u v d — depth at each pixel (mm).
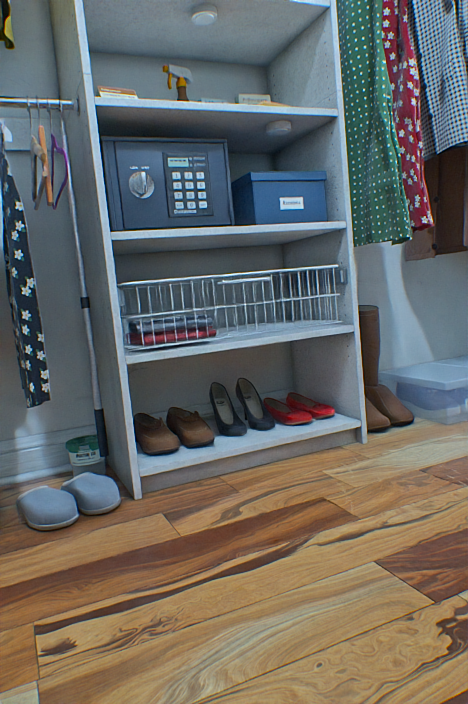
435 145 1769
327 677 683
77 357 1672
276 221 1520
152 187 1394
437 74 1690
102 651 778
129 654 766
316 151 1658
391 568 923
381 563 942
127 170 1370
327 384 1775
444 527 1052
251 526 1142
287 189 1527
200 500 1316
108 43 1589
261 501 1272
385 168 1523
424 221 1551
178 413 1720
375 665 696
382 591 858
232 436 1593
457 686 647
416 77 1535
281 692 665
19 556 1110
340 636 759
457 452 1477
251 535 1100
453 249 1917
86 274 1592
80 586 966
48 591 960
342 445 1644
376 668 690
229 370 1882
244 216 1560
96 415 1411
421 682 659
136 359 1343
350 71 1614
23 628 855
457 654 701
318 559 978
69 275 1648
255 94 1860
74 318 1662
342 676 682
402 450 1541
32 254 1603
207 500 1311
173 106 1342
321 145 1630
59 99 1319
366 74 1582
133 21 1478
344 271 1591
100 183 1281
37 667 758
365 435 1639
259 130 1600
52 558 1086
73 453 1537
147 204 1395
